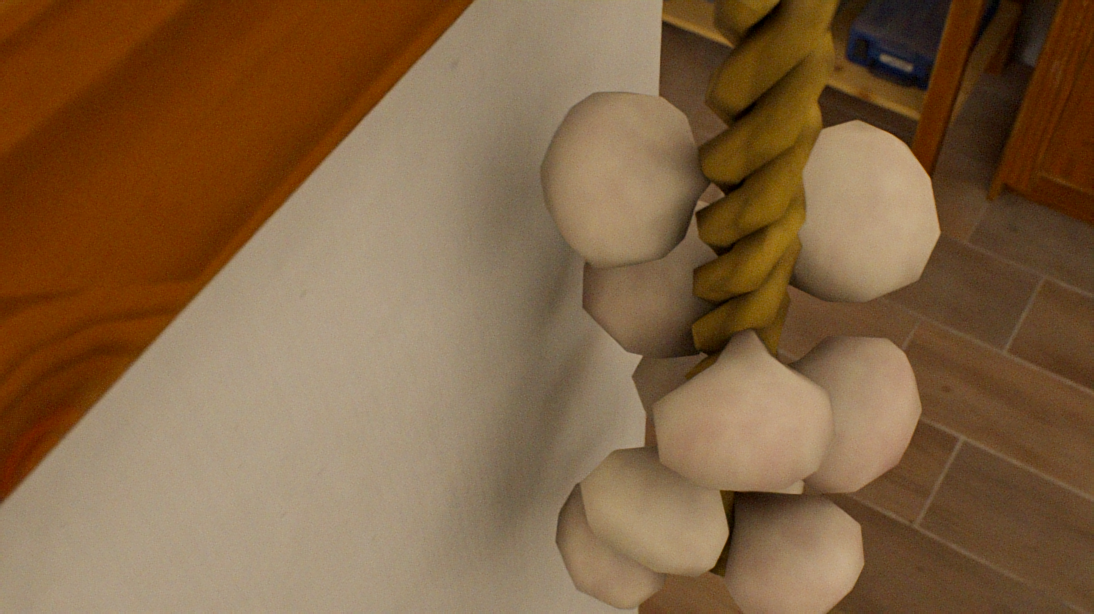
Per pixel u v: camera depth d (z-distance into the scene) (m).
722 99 0.291
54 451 0.250
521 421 0.479
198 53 0.204
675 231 0.337
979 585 2.142
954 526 2.202
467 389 0.419
